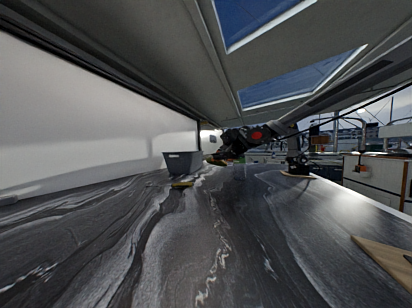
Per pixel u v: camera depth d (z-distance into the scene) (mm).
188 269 128
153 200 310
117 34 540
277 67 794
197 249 153
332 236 169
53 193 387
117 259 142
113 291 110
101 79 527
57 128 408
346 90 127
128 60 696
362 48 666
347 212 228
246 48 636
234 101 1298
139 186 438
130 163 646
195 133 1354
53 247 163
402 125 774
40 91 377
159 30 528
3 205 305
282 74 872
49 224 217
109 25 501
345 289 106
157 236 179
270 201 284
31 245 168
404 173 624
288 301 99
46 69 388
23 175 348
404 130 765
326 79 992
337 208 244
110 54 626
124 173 616
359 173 841
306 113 160
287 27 531
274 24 523
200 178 533
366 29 551
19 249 162
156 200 309
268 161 1912
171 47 617
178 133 1053
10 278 124
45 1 416
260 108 1605
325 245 154
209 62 730
